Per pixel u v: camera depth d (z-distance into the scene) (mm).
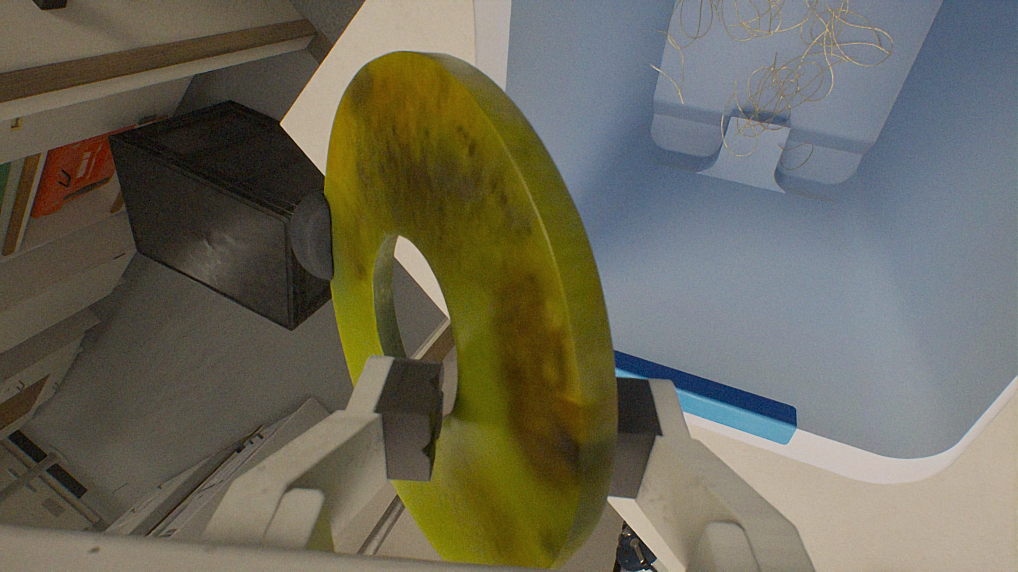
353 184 134
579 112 338
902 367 303
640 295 355
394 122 107
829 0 427
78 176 1851
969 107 319
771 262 398
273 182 1451
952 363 266
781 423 275
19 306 1884
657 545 911
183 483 3011
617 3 334
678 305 350
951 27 374
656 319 337
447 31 579
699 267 386
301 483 78
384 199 119
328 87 675
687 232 424
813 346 326
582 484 80
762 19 451
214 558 59
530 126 83
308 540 69
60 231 1982
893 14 417
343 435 85
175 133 1522
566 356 76
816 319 347
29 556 57
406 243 764
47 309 2115
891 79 439
